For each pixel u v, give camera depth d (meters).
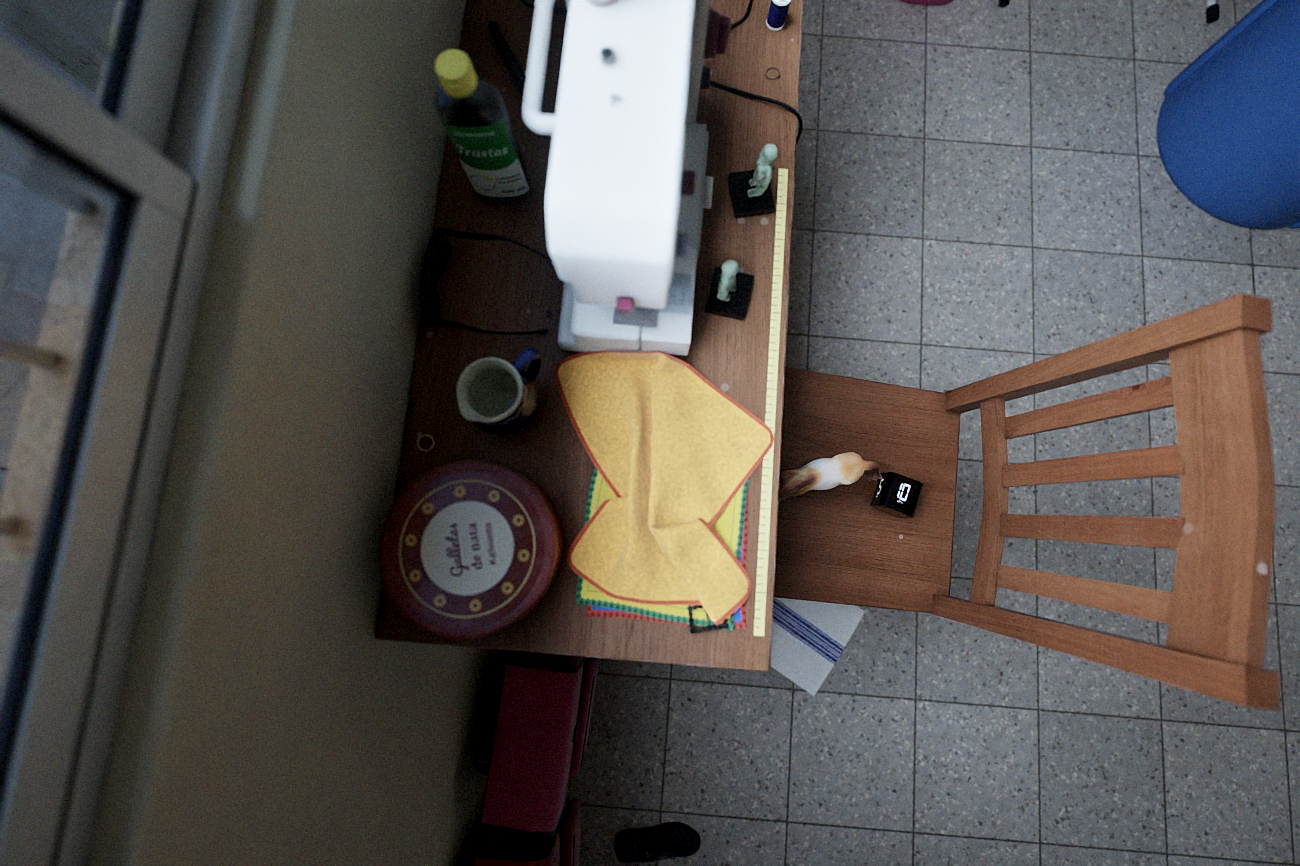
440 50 0.727
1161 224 1.563
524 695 1.054
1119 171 1.584
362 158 0.567
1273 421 1.488
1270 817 1.354
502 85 0.769
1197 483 0.605
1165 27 1.648
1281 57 1.268
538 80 0.475
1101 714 1.384
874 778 1.361
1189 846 1.344
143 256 0.375
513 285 0.730
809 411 1.025
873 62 1.626
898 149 1.589
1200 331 0.600
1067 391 1.496
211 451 0.408
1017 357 1.508
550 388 0.711
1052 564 1.433
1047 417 0.819
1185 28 1.648
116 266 0.363
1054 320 1.523
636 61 0.466
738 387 0.713
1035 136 1.597
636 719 1.376
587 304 0.645
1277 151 1.344
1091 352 0.732
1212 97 1.425
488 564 0.609
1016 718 1.382
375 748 0.703
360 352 0.593
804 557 0.989
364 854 0.696
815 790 1.356
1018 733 1.377
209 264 0.427
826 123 1.598
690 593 0.674
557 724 1.048
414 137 0.675
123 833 0.372
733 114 0.765
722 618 0.657
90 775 0.364
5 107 0.292
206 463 0.406
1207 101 1.438
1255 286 1.540
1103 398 0.733
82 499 0.348
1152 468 0.655
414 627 0.670
